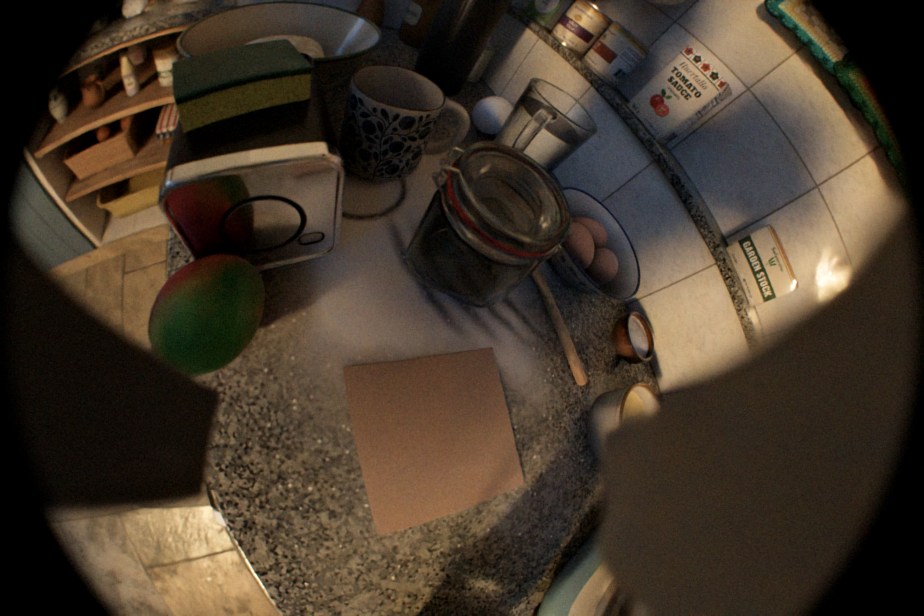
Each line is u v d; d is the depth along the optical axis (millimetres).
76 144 288
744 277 236
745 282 236
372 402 188
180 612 333
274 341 173
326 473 158
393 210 254
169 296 90
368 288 217
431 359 218
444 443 199
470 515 187
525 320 276
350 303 207
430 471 186
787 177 180
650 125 269
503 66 406
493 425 220
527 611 167
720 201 266
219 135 97
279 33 220
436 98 221
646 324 321
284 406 162
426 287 241
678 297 301
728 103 206
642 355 307
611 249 338
